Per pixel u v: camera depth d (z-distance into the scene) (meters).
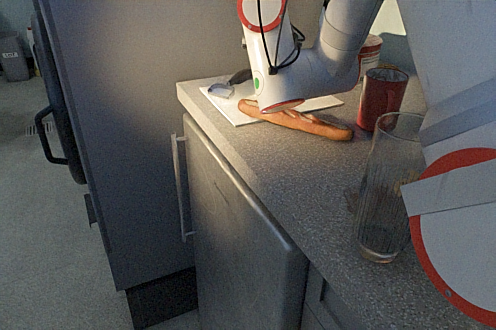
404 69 1.027
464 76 0.248
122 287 1.302
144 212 1.180
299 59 0.606
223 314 1.041
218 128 0.736
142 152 1.071
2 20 3.694
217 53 1.016
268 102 0.605
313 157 0.647
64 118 1.031
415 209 0.292
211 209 0.909
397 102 0.687
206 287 1.171
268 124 0.751
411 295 0.410
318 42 0.608
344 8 0.542
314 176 0.599
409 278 0.430
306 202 0.544
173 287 1.410
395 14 1.021
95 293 1.599
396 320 0.385
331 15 0.564
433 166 0.268
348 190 0.568
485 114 0.233
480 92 0.237
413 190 0.289
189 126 0.920
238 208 0.724
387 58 1.082
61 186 2.233
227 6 0.963
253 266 0.721
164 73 0.983
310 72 0.610
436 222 0.277
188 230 1.296
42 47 1.008
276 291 0.642
